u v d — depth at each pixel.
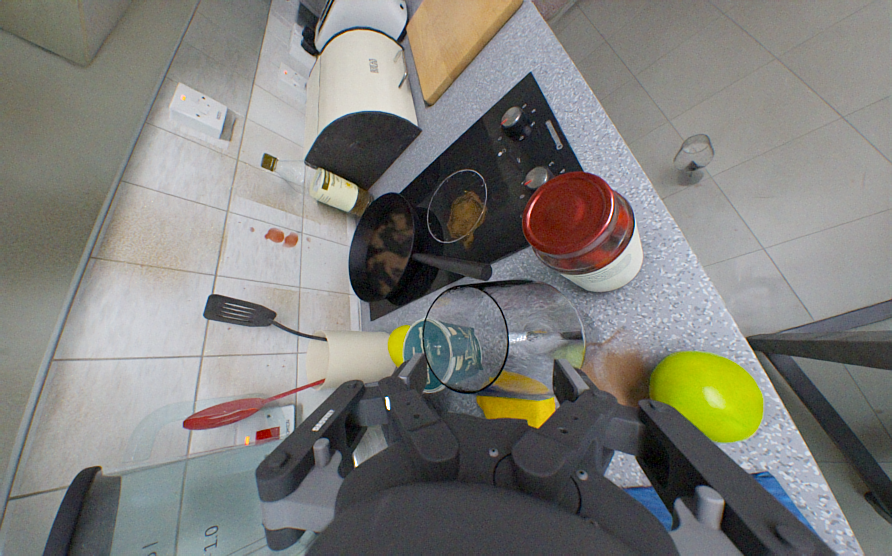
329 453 0.082
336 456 0.084
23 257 0.305
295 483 0.071
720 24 0.899
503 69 0.444
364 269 0.650
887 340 0.259
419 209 0.541
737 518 0.052
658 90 1.010
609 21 1.190
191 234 0.450
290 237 0.590
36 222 0.323
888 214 0.606
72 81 0.399
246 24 0.731
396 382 0.121
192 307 0.414
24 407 0.269
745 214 0.792
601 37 1.206
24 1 0.330
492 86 0.456
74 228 0.348
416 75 0.652
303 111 0.776
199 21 0.616
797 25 0.761
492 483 0.065
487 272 0.322
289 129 0.708
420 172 0.569
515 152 0.393
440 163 0.517
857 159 0.652
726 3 0.894
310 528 0.068
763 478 0.185
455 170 0.482
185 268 0.426
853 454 0.523
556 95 0.364
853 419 0.598
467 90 0.502
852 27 0.682
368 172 0.674
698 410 0.176
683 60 0.964
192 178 0.483
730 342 0.212
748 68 0.832
